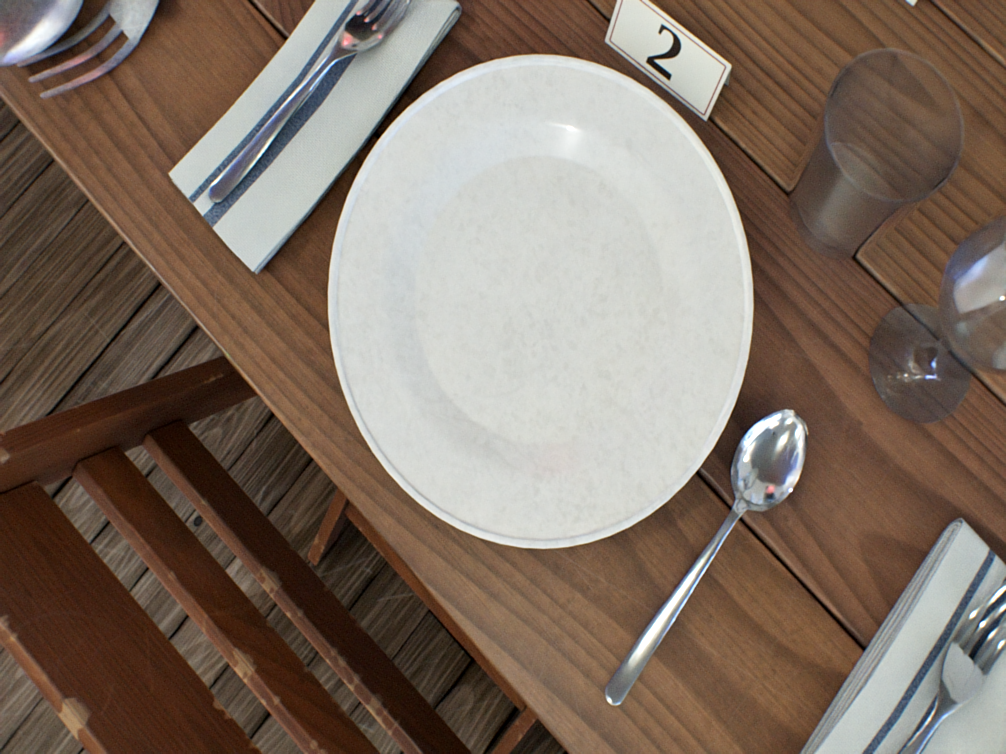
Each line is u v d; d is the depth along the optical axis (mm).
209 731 606
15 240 1449
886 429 603
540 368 603
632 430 588
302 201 626
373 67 645
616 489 578
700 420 586
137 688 595
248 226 623
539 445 593
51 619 591
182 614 1335
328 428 609
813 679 574
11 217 1456
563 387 601
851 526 591
